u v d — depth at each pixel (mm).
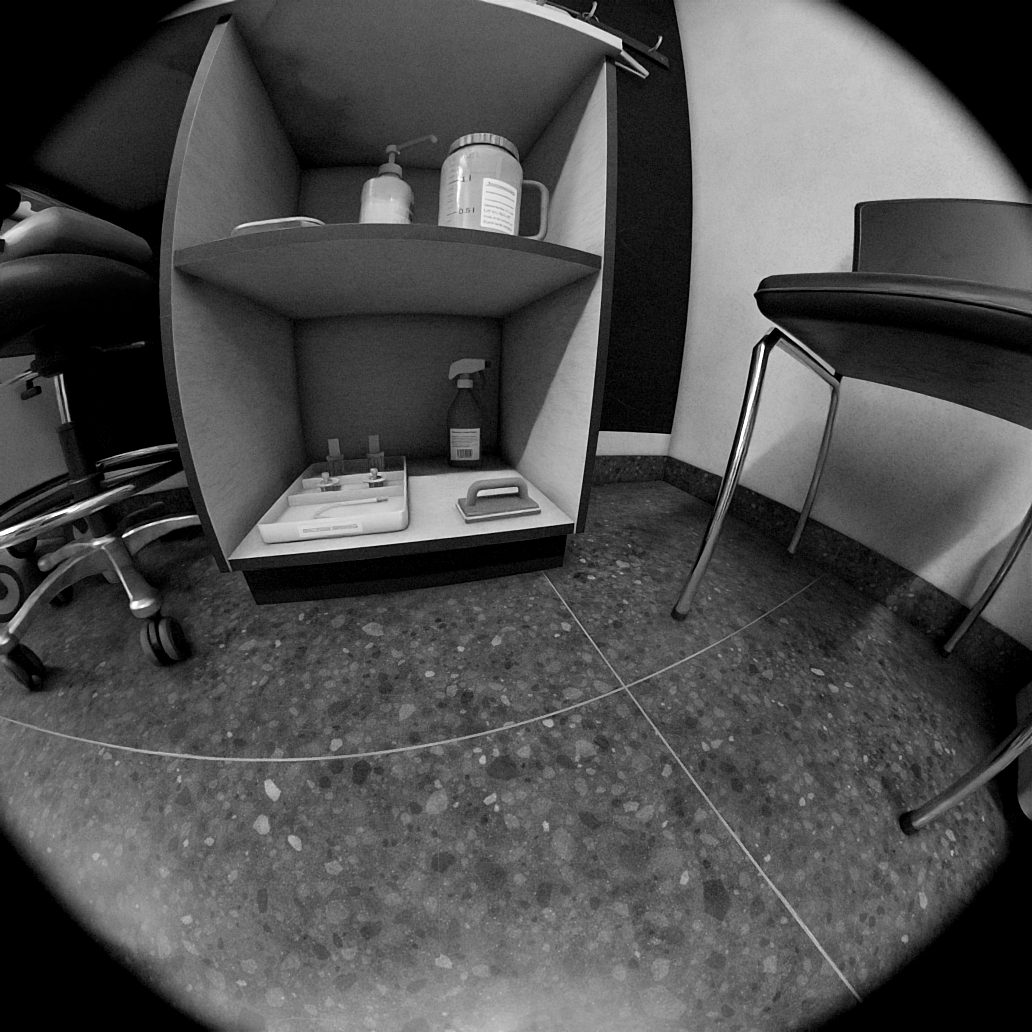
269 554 332
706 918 95
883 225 212
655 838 168
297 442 610
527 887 139
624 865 150
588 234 323
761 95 278
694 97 444
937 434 285
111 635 248
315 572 410
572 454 455
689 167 613
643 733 269
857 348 227
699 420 911
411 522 440
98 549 258
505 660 364
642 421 978
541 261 310
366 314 583
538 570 547
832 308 179
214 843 110
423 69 189
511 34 135
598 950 89
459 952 89
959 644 227
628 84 427
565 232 371
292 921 81
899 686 234
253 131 176
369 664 337
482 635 402
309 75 147
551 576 535
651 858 152
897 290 114
